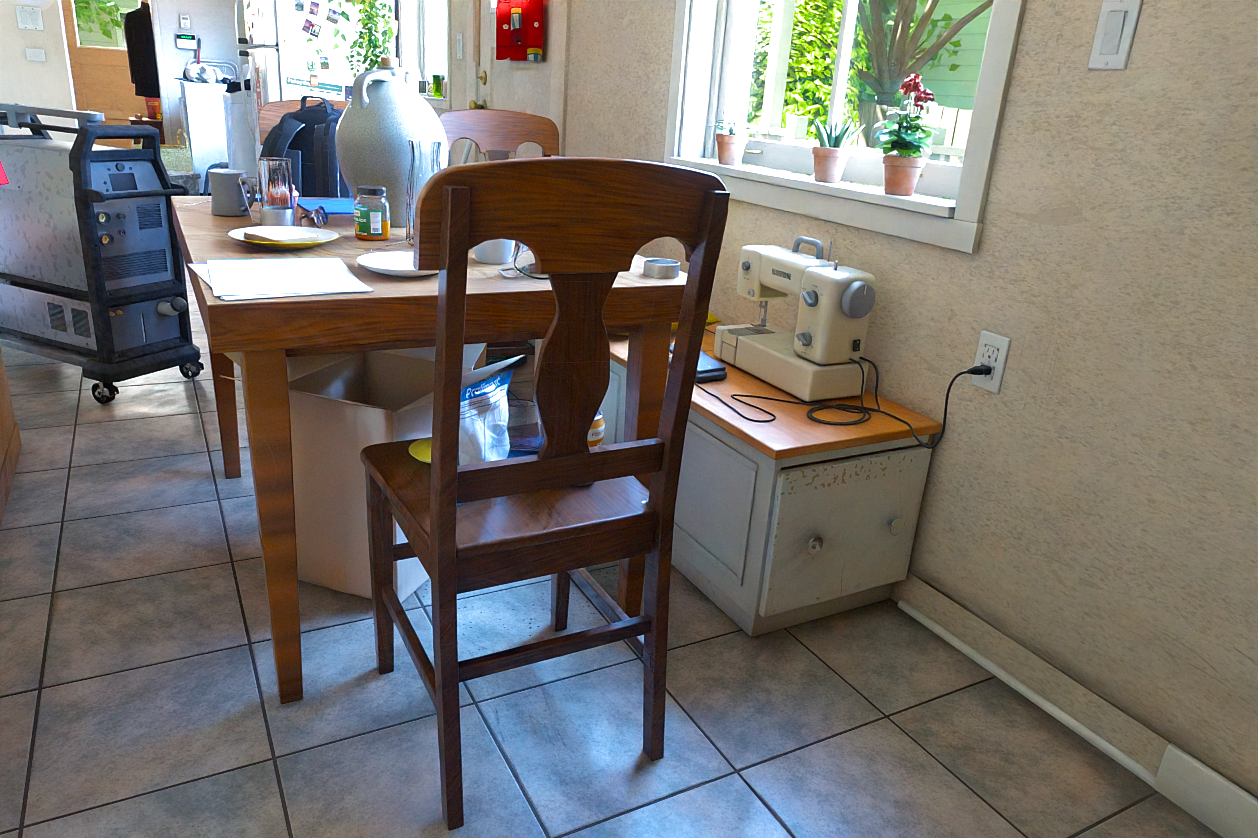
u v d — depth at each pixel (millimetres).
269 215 1819
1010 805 1450
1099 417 1538
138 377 3112
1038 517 1670
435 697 1313
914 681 1751
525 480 1228
